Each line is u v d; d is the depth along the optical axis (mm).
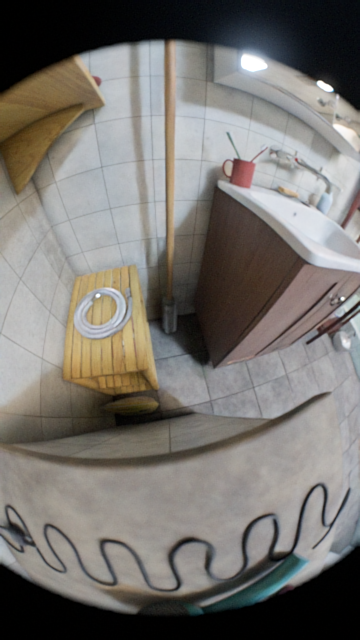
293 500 65
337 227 353
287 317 427
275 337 597
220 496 82
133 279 595
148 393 867
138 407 572
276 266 280
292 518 51
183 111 164
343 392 771
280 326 486
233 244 423
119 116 157
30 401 255
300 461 87
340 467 68
